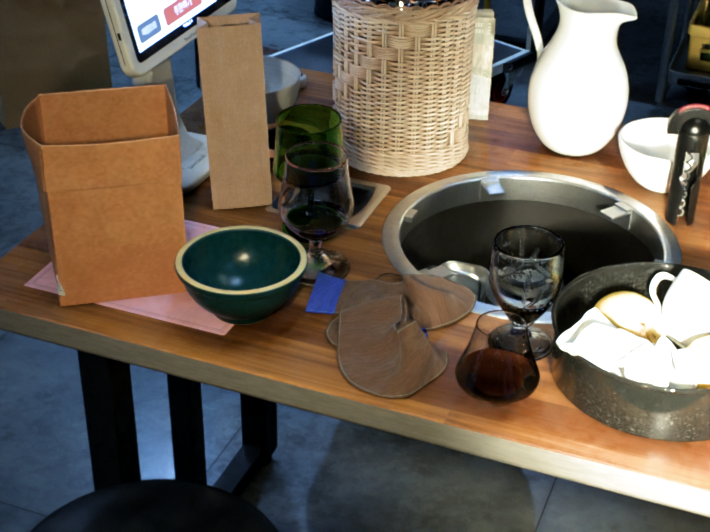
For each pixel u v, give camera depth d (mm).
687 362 1292
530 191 1777
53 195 1401
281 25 4237
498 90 3640
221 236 1492
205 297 1394
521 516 2221
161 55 1601
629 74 3931
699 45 3416
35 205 3149
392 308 1420
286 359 1391
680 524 2210
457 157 1799
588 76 1735
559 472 1276
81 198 1408
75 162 1385
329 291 1506
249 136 1630
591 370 1280
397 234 1622
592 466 1256
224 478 2215
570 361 1308
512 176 1767
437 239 1776
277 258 1493
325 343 1418
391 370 1352
